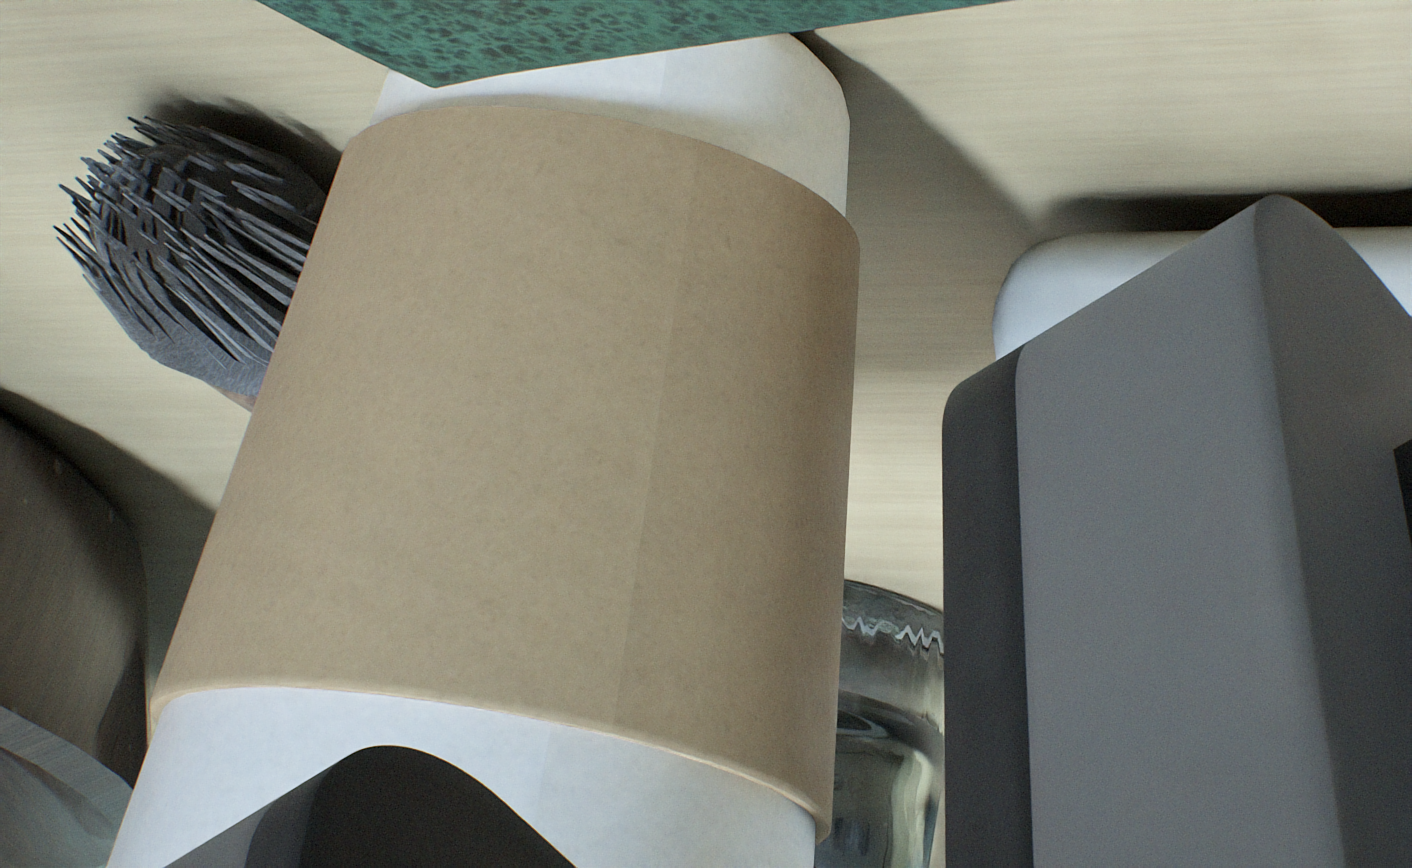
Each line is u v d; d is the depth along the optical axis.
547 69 0.319
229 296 0.370
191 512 0.549
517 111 0.316
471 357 0.306
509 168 0.314
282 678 0.298
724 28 0.257
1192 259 0.061
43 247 0.432
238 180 0.372
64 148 0.396
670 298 0.311
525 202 0.312
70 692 0.505
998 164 0.358
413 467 0.303
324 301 0.318
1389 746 0.052
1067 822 0.052
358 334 0.312
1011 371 0.062
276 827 0.068
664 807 0.298
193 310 0.370
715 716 0.302
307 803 0.068
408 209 0.316
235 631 0.304
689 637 0.302
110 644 0.526
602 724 0.296
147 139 0.389
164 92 0.375
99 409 0.499
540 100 0.318
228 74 0.367
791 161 0.325
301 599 0.301
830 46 0.335
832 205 0.332
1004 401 0.062
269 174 0.375
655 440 0.306
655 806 0.297
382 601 0.298
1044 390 0.061
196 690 0.306
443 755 0.293
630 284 0.310
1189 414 0.058
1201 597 0.054
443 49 0.270
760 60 0.325
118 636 0.530
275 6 0.266
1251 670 0.052
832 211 0.328
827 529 0.321
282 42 0.356
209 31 0.356
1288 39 0.318
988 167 0.359
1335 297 0.063
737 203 0.317
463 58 0.271
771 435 0.314
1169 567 0.055
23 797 0.616
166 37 0.359
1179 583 0.054
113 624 0.528
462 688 0.294
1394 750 0.052
